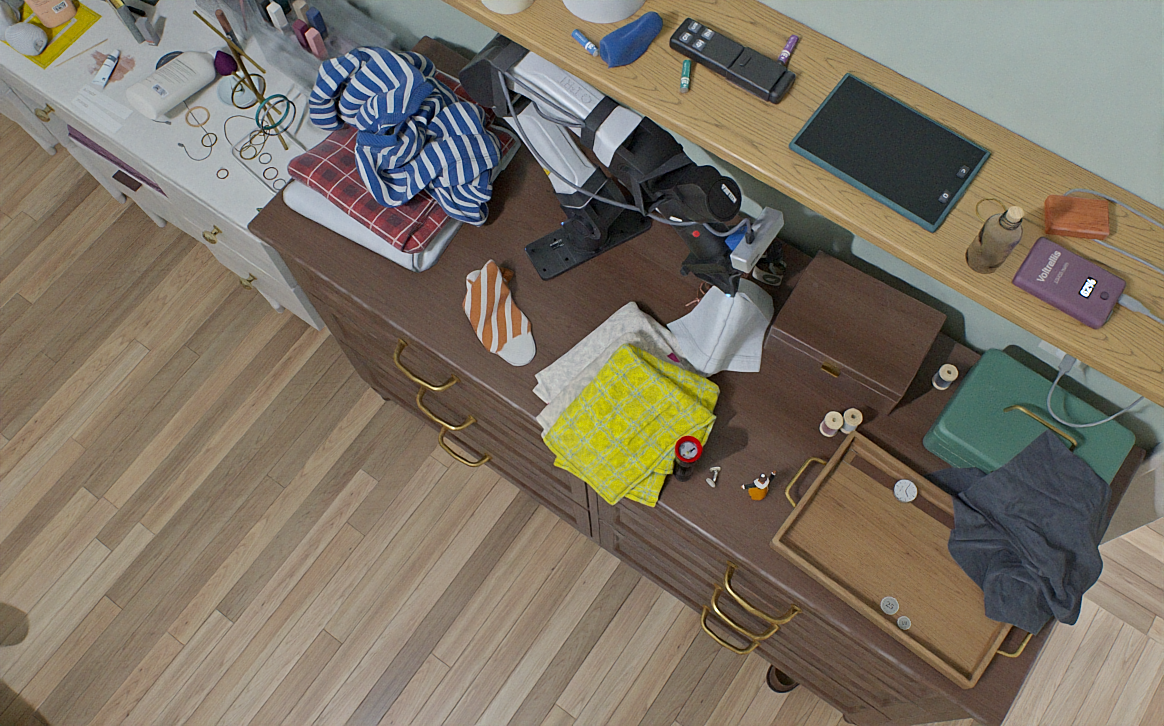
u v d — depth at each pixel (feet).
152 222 8.698
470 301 5.034
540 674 7.203
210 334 8.283
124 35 6.361
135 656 7.337
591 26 4.027
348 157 5.295
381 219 5.119
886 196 3.660
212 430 7.970
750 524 4.715
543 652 7.260
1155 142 3.438
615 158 4.165
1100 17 3.180
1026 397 4.610
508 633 7.317
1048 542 4.491
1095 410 4.578
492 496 7.701
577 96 4.152
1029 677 7.095
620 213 5.318
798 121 3.830
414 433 7.909
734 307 4.731
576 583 7.436
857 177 3.694
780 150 3.784
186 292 8.435
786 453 4.838
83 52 6.320
